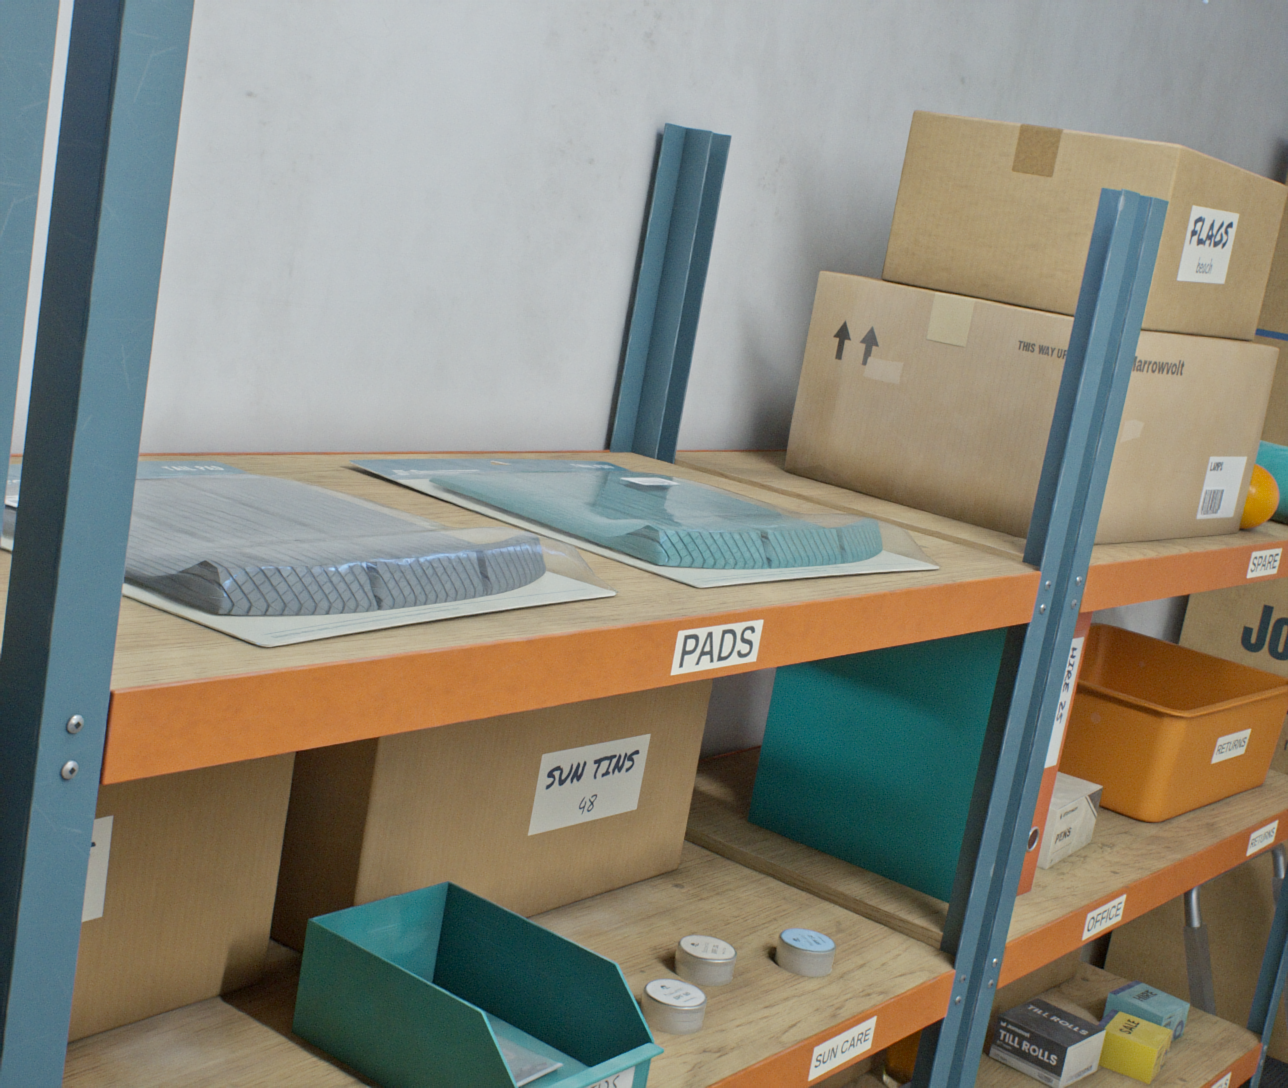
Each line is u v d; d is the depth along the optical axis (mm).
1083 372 1608
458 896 1464
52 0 744
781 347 2159
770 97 2020
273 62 1479
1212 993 2821
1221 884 3301
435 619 1098
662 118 1883
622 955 1612
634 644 1173
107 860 1281
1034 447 1815
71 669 833
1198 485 2029
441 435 1741
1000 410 1837
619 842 1743
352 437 1650
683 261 1902
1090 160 1828
